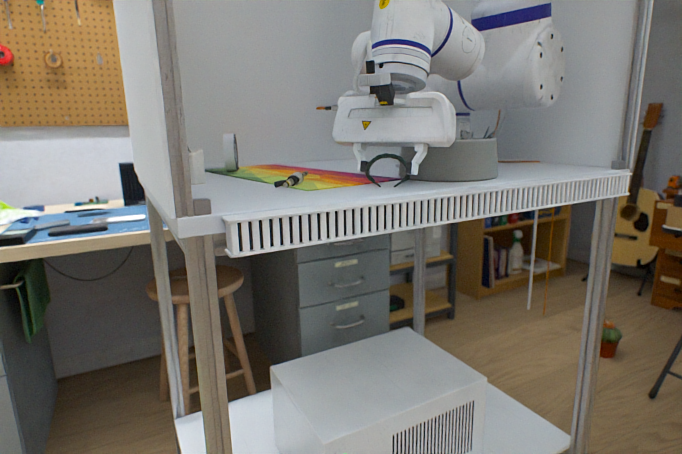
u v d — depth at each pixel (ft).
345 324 5.229
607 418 4.907
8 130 5.202
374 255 5.242
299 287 4.834
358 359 3.488
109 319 6.133
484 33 2.861
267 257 5.756
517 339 6.753
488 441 3.556
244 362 5.098
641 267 8.495
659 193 8.605
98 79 5.476
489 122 3.990
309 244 1.745
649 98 8.790
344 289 5.127
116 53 5.516
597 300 3.144
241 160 3.899
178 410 3.933
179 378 3.860
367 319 5.374
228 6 3.607
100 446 4.627
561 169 2.998
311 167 3.541
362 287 5.246
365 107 2.265
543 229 9.712
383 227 1.913
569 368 5.924
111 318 6.143
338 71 4.198
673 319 7.329
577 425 3.438
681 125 8.353
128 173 5.190
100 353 6.133
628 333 6.874
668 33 8.359
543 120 3.497
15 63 5.059
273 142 4.013
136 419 5.053
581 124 3.222
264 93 3.888
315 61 4.065
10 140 5.229
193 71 3.569
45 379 5.034
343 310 5.176
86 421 5.033
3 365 3.633
